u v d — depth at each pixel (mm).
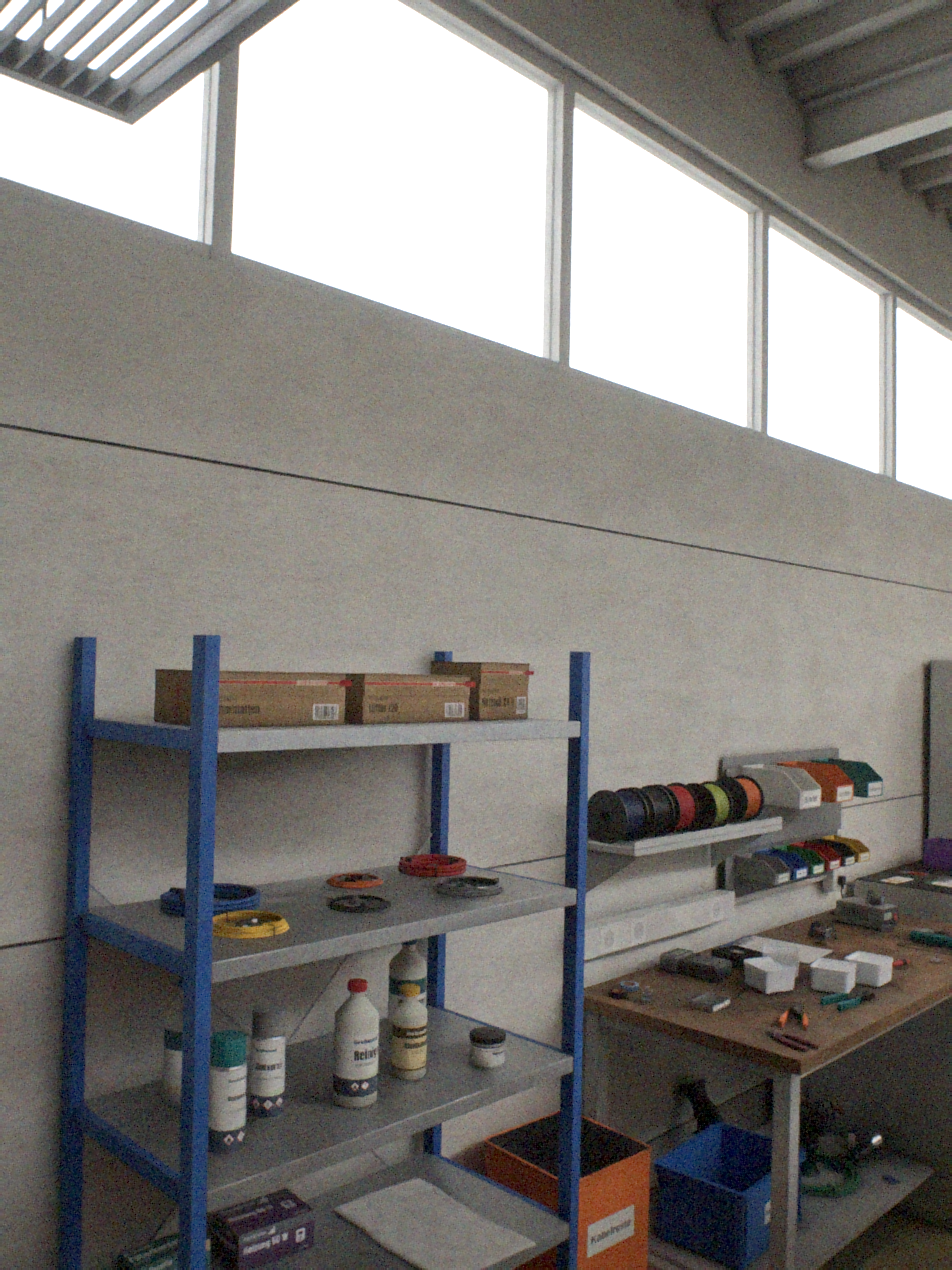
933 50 3857
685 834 3162
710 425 3743
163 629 2234
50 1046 2049
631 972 3388
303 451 2494
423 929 2050
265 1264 2157
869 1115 3672
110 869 2143
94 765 2122
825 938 3789
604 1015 3019
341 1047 2068
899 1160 3544
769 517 4031
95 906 2120
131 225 2236
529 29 3079
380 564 2659
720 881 3734
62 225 2081
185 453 2273
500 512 2989
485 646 2924
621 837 3057
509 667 2407
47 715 2055
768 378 4126
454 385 2848
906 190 4997
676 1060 3565
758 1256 2919
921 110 3947
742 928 3870
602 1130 2879
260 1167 1801
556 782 3132
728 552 3842
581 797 2392
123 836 2164
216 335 2329
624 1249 2671
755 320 4117
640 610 3436
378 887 2350
